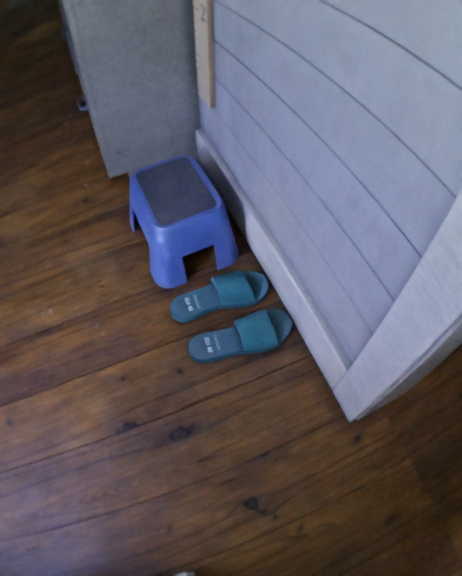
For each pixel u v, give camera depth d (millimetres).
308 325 966
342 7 421
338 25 450
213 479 858
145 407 943
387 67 412
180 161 1090
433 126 391
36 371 980
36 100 1689
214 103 1042
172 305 1054
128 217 1247
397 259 568
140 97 1071
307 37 529
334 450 891
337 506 821
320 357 964
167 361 1005
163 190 1030
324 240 774
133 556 755
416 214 488
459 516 784
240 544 784
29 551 735
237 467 873
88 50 865
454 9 272
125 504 820
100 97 1010
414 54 364
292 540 783
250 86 796
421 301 515
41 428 902
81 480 842
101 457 875
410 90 397
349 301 766
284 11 544
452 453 871
